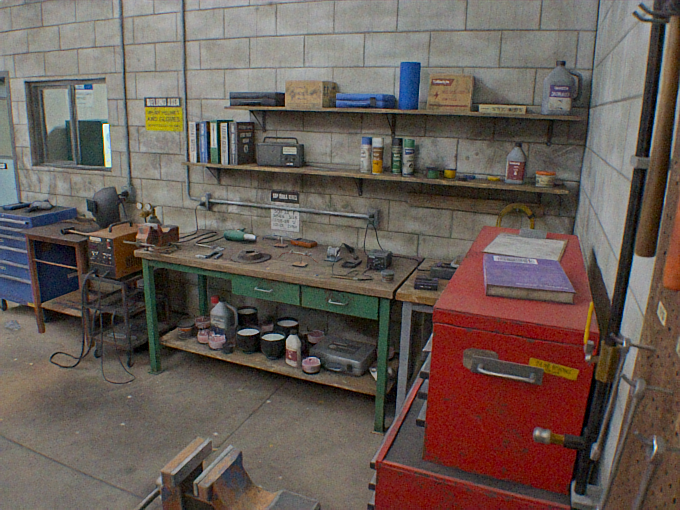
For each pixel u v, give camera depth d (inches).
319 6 124.14
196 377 135.68
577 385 40.85
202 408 121.53
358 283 107.28
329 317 143.06
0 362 138.40
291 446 108.60
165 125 149.54
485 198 119.57
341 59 125.13
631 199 30.51
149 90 149.13
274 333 131.94
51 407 118.64
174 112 147.29
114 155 159.88
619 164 55.42
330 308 110.80
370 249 133.65
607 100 73.26
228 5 133.27
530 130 112.38
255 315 143.44
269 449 107.38
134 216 162.28
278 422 117.06
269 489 95.58
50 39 159.94
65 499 89.94
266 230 144.45
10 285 165.08
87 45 154.50
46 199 176.84
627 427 23.65
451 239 124.94
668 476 21.22
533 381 41.16
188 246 132.37
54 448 103.96
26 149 175.40
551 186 107.61
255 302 151.56
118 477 96.72
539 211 114.75
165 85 146.56
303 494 94.55
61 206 171.63
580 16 103.27
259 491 39.83
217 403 123.89
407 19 116.97
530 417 43.00
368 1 119.34
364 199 131.17
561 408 41.75
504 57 110.92
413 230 128.05
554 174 106.83
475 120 116.43
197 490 37.14
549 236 70.70
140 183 158.32
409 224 128.10
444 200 122.56
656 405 25.08
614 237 53.15
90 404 120.88
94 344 152.14
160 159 153.28
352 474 100.37
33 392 124.54
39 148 176.66
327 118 130.02
